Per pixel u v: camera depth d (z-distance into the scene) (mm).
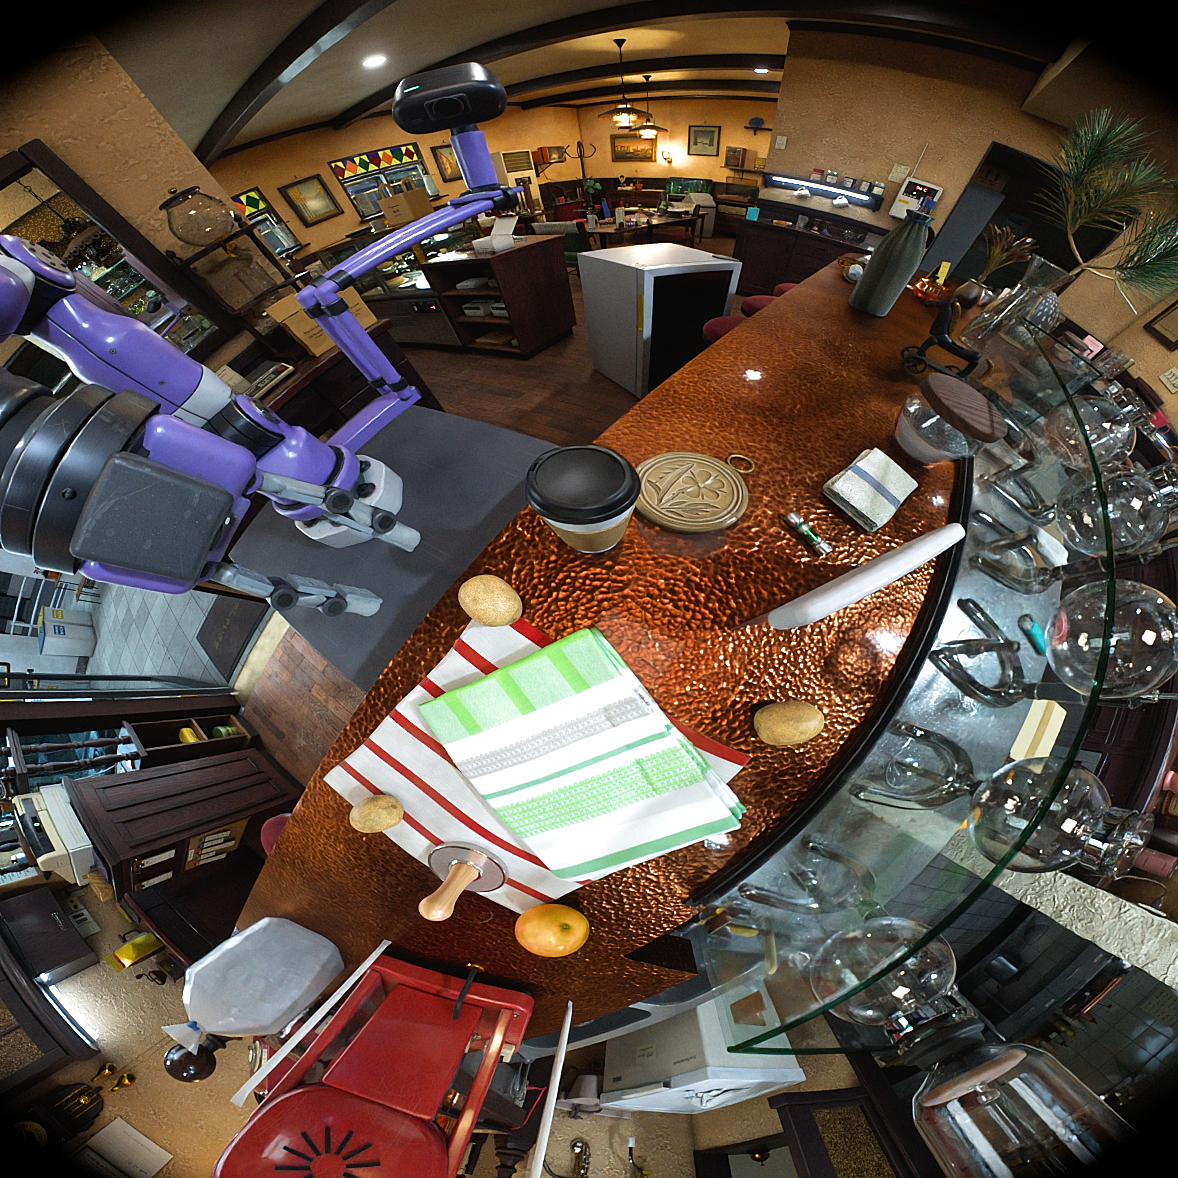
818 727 198
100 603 1851
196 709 1096
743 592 268
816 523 274
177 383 116
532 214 1807
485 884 219
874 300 313
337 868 238
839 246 885
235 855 1029
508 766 236
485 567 294
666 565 279
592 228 1359
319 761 1280
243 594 1131
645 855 201
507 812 229
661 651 265
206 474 63
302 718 1335
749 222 976
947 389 182
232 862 968
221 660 1454
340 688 1349
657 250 755
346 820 252
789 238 999
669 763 224
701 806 211
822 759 229
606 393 1564
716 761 239
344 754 268
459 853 228
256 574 109
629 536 287
